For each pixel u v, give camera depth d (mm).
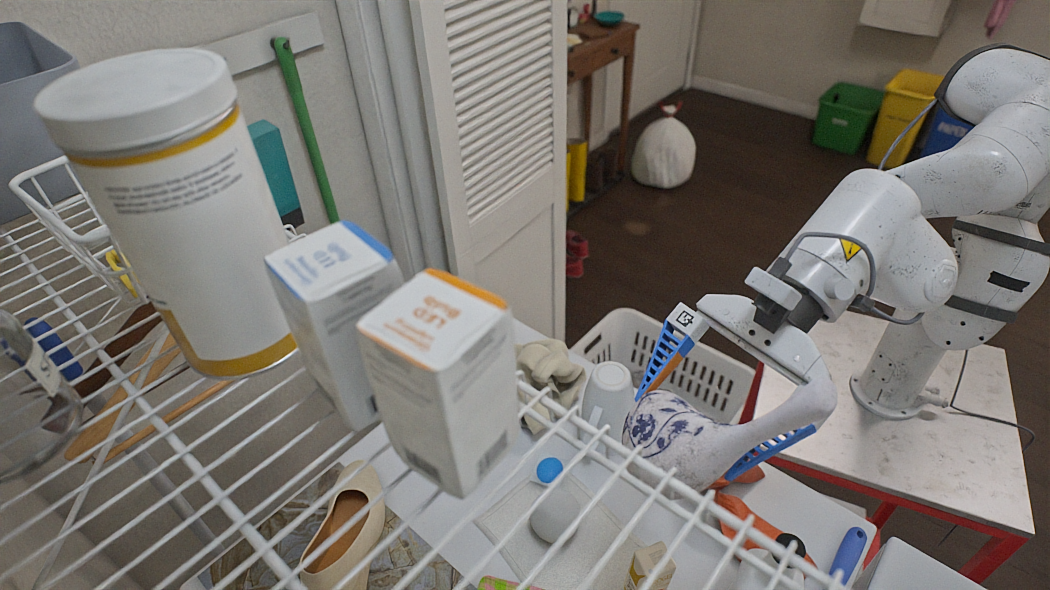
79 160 320
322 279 332
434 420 306
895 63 3428
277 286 348
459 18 1166
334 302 328
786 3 3647
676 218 3097
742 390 2000
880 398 1056
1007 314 795
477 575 787
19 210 612
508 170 1492
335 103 1237
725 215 3100
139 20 911
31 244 924
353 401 376
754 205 3160
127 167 320
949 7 2964
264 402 1425
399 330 299
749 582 650
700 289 2673
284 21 1069
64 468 383
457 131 1263
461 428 314
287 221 1181
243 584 785
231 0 1000
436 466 341
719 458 484
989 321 813
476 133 1325
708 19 4021
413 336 295
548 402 413
